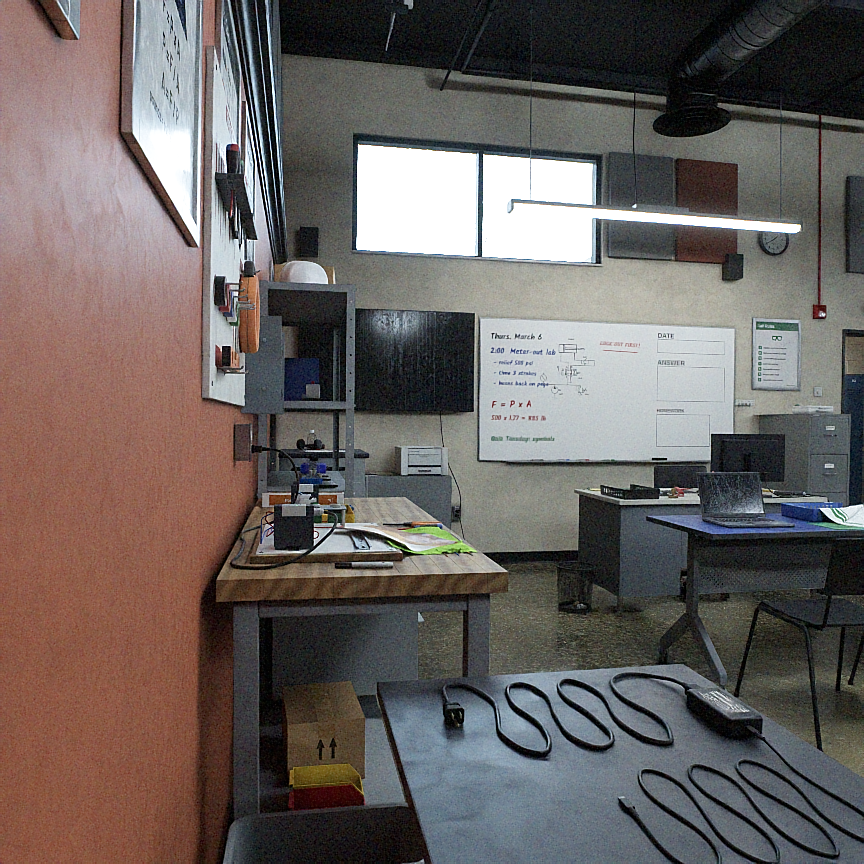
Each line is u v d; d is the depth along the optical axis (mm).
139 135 775
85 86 622
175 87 1027
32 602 511
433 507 5475
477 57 5926
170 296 1053
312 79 5769
